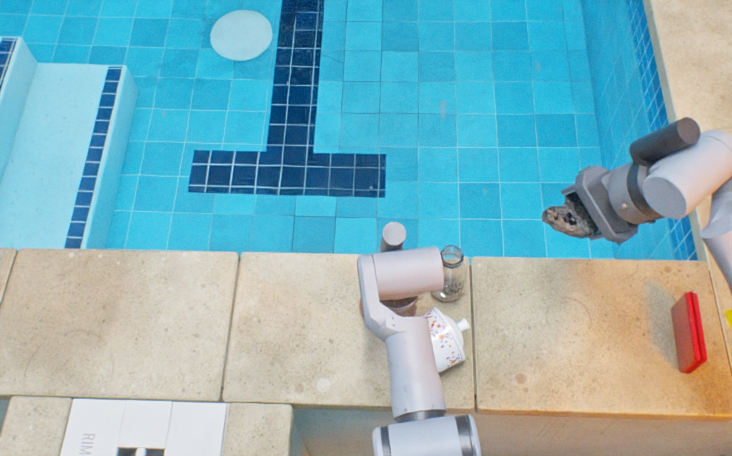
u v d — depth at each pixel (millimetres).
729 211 933
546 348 1293
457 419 900
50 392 1288
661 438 1486
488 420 1415
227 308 1355
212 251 1419
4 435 1252
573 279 1357
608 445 1561
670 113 1568
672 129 883
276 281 1378
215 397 1273
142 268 1403
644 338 1296
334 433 1566
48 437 1248
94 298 1375
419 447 876
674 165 879
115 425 1255
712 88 1566
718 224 926
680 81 1579
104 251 1424
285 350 1310
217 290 1373
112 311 1360
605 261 1373
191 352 1314
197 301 1364
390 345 984
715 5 1685
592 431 1458
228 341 1328
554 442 1557
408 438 885
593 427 1430
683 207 870
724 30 1647
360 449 1700
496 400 1251
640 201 954
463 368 1281
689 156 884
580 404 1242
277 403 1271
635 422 1383
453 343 1207
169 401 1288
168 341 1327
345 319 1335
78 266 1410
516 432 1492
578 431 1463
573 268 1369
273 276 1383
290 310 1348
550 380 1265
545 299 1340
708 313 1314
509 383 1265
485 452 1673
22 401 1281
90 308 1365
